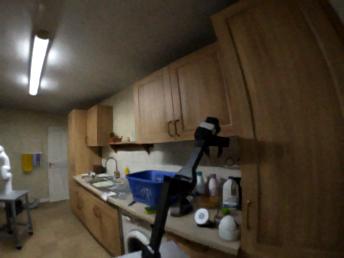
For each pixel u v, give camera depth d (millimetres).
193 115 1061
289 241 366
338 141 307
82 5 803
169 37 1201
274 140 481
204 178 1249
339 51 298
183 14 938
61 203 3019
